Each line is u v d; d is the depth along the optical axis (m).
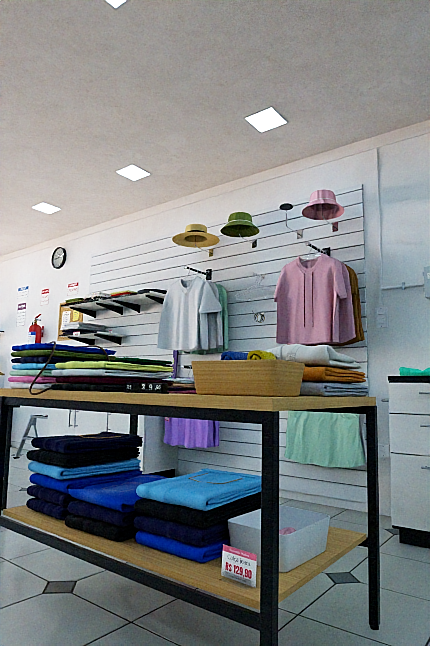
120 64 2.470
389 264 2.960
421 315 2.800
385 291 2.955
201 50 2.356
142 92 2.709
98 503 1.398
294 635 1.393
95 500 1.403
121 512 1.371
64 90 2.698
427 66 2.423
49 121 3.023
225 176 3.782
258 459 3.362
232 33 2.235
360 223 3.094
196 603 1.057
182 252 4.094
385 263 2.977
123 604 1.575
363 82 2.572
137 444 1.824
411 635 1.395
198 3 2.058
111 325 4.580
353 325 2.830
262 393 1.102
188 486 1.344
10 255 6.091
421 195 2.884
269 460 0.976
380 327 2.936
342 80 2.561
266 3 2.049
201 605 1.047
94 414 3.942
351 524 2.591
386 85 2.591
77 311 4.982
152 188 4.039
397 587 1.749
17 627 1.396
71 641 1.330
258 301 3.530
